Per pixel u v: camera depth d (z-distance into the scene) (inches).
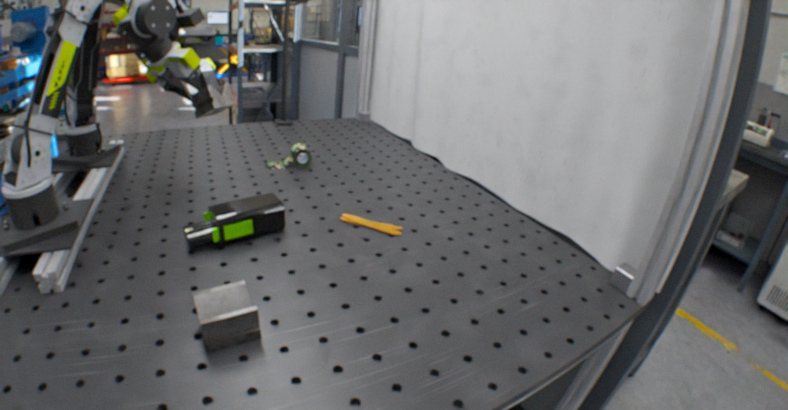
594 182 26.21
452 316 19.69
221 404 12.97
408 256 24.99
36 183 18.16
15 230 17.23
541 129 30.13
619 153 23.65
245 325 16.04
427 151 46.46
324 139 48.20
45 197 18.40
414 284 22.18
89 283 17.87
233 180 33.81
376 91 58.05
